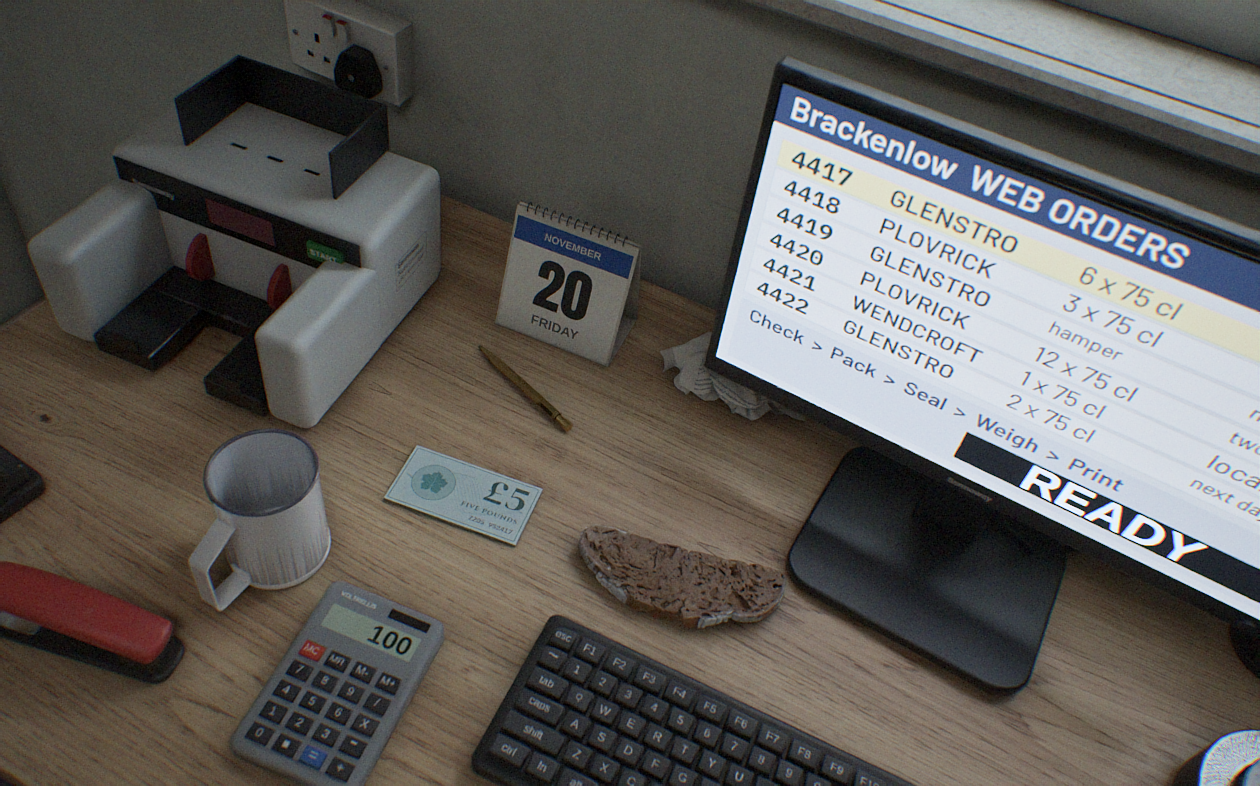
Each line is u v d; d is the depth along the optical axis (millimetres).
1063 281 648
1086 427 706
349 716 704
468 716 732
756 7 860
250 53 1180
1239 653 853
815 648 809
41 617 686
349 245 861
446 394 946
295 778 676
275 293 910
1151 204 592
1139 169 801
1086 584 889
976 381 732
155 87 1301
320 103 940
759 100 916
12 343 920
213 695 718
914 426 790
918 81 837
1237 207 786
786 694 777
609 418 952
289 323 818
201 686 722
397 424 913
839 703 778
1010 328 690
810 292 764
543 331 1004
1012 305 679
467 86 1062
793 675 790
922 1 815
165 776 676
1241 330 606
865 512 896
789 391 840
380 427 908
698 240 1053
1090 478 730
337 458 878
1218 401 642
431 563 817
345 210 881
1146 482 707
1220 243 583
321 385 862
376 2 1045
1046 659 830
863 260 721
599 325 979
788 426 975
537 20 969
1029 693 806
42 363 908
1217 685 834
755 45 883
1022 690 807
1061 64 769
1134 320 639
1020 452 750
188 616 757
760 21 866
